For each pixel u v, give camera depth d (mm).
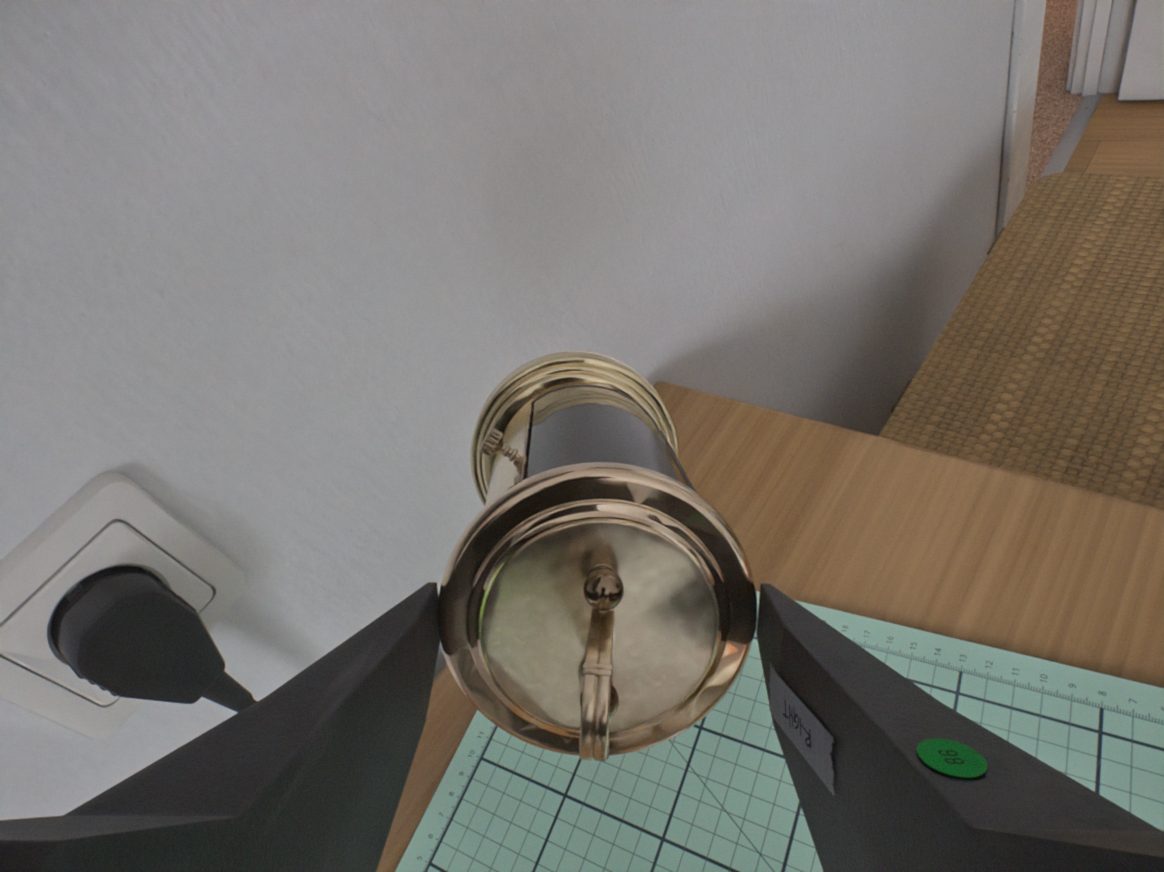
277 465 326
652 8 437
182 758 77
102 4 237
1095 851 52
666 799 331
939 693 322
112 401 269
